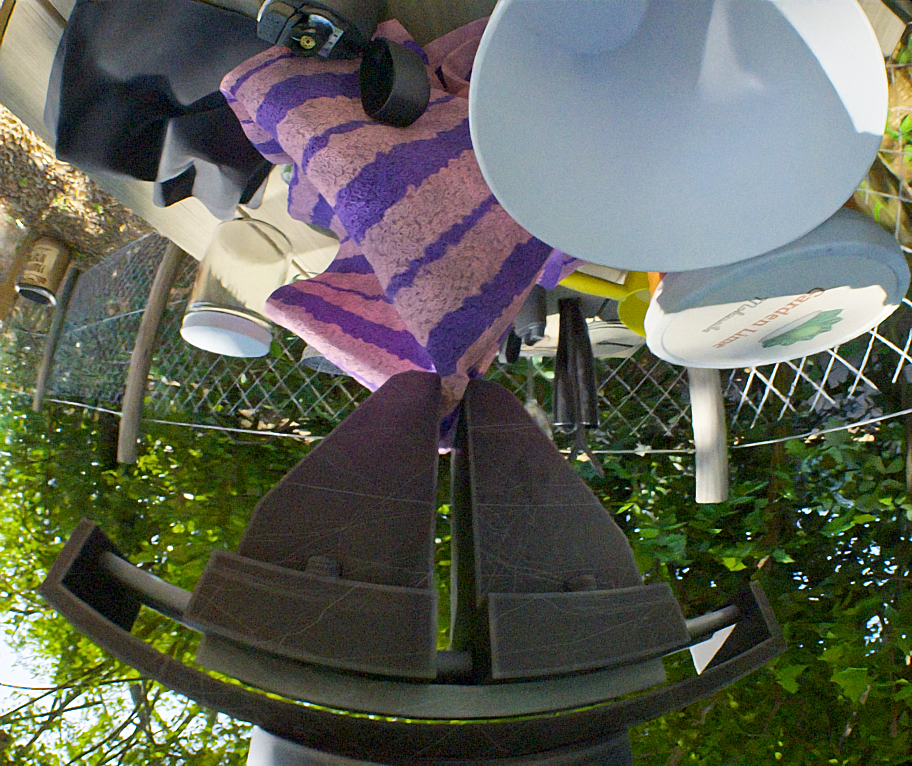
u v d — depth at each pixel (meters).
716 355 0.140
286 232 0.230
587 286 0.235
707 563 0.983
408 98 0.070
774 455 0.961
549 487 0.070
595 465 0.285
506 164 0.060
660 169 0.075
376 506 0.059
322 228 0.229
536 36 0.082
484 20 0.077
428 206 0.074
